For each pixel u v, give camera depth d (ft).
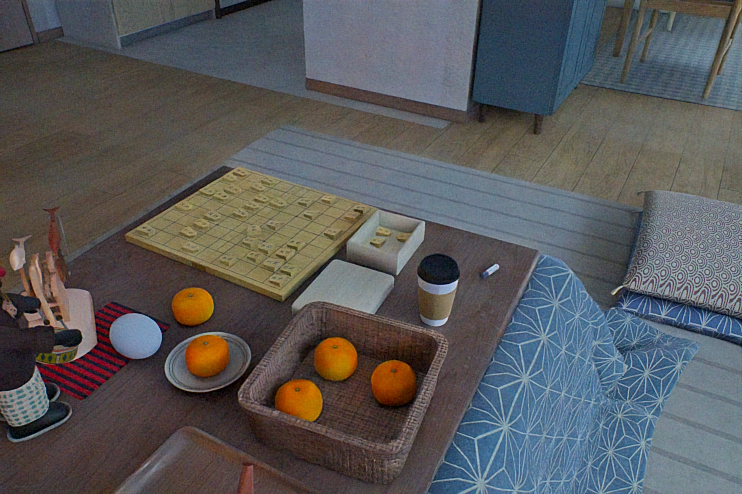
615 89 10.105
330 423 2.701
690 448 4.274
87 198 6.934
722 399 4.646
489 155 8.033
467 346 3.135
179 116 8.896
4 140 8.114
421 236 3.871
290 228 3.925
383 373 2.751
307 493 2.369
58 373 2.925
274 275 3.484
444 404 2.819
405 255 3.667
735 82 10.423
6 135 8.241
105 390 2.854
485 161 7.887
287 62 10.987
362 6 8.755
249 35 12.309
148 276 3.567
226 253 3.685
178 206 4.070
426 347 2.874
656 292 5.163
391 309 3.363
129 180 7.297
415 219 3.877
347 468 2.477
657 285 5.159
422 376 2.941
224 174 4.612
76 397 2.809
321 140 8.295
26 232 6.347
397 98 9.186
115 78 10.122
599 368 4.285
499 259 3.772
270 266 3.542
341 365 2.827
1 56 10.877
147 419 2.721
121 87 9.794
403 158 7.892
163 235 3.831
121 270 3.610
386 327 2.908
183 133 8.419
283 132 8.485
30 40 11.389
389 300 3.427
